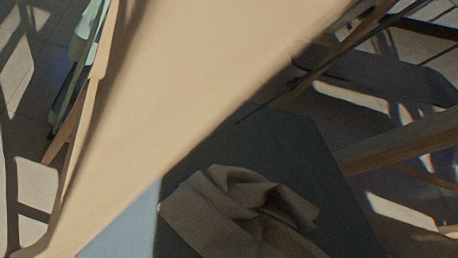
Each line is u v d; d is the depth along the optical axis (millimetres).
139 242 268
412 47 1500
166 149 67
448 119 622
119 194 99
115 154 77
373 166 723
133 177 85
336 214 303
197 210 276
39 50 1228
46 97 1033
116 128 67
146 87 53
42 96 1035
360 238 287
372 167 727
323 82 1226
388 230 779
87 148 84
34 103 1008
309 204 237
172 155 68
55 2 1541
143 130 64
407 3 1349
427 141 630
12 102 1003
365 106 1136
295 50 1165
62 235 187
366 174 904
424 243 761
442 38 1598
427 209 834
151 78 51
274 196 279
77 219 143
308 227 252
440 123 633
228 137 363
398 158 678
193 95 51
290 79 1222
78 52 567
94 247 263
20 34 1304
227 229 258
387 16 1745
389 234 771
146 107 58
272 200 287
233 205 256
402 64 1153
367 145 760
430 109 1154
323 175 336
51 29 1351
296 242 249
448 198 866
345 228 293
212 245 265
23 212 736
